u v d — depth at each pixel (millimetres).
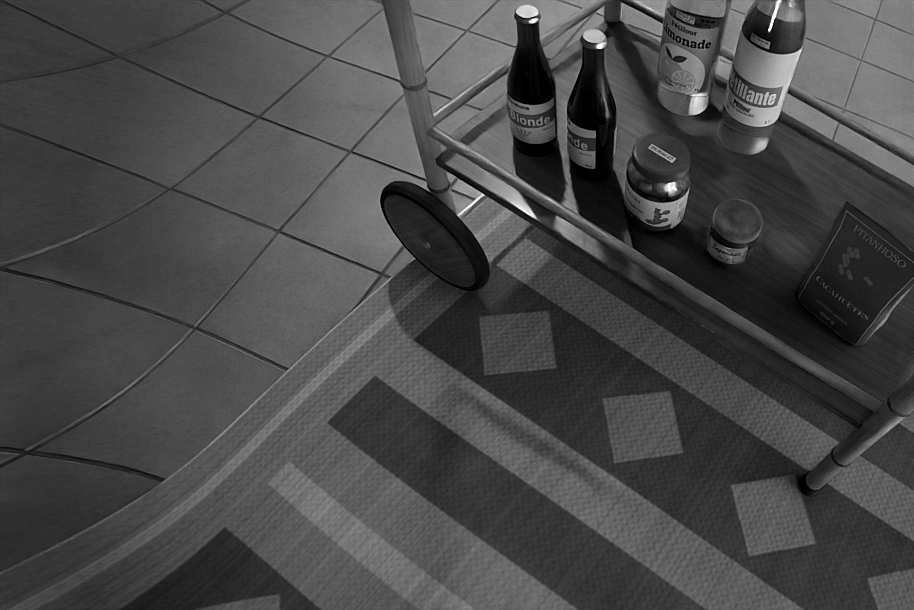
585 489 857
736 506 887
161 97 1026
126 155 962
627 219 789
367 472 812
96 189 927
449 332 927
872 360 761
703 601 819
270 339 869
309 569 742
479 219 1031
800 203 861
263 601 714
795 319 768
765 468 923
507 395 899
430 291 952
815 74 1388
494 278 984
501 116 829
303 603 723
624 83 904
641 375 955
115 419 781
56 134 957
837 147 929
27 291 842
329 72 1127
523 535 814
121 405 789
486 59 1215
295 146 1033
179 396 806
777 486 913
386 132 1083
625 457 889
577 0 1355
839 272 692
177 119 1012
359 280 941
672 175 698
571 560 811
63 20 1054
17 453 756
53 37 1035
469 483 831
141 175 951
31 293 841
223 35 1118
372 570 758
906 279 654
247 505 759
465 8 1279
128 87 1022
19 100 972
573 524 833
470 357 915
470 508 817
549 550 812
